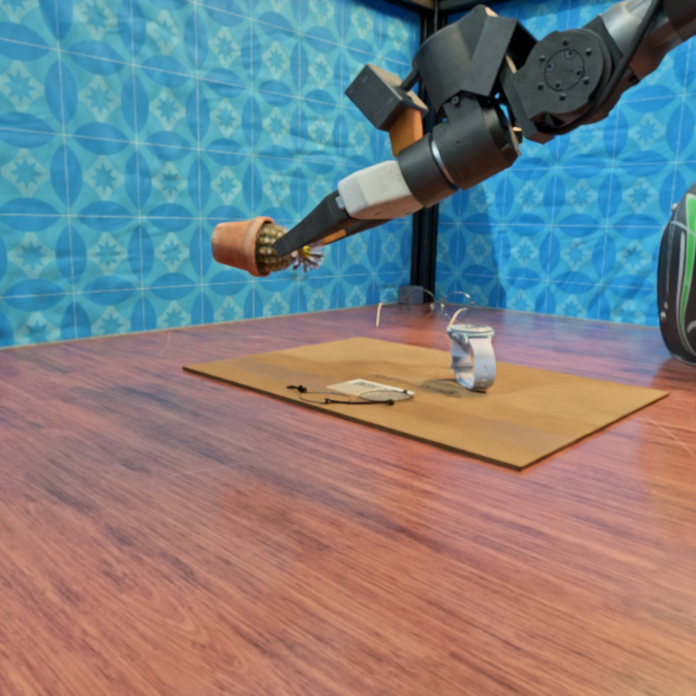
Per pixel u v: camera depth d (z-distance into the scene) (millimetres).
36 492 401
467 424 540
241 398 621
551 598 297
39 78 811
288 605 288
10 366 735
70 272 874
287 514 377
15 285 826
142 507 383
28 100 805
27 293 838
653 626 278
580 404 607
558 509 391
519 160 1233
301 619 278
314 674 244
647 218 1087
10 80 788
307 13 1096
